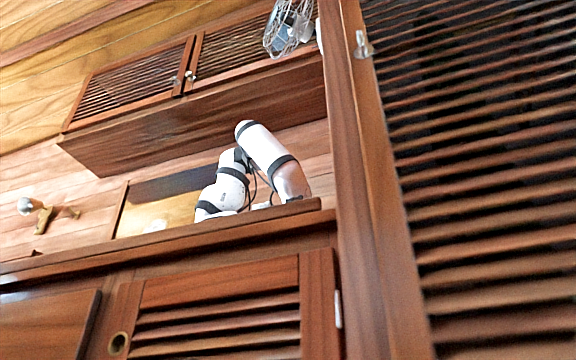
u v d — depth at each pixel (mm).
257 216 674
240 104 1409
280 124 1492
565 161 399
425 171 451
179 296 639
